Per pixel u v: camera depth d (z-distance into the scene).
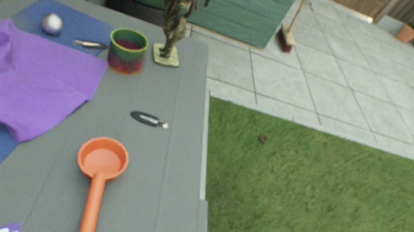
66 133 0.449
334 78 2.268
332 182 1.456
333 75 2.298
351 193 1.453
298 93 1.913
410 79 2.905
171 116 0.556
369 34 3.419
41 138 0.429
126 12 1.387
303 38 2.580
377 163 1.671
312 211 1.282
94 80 0.542
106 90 0.540
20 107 0.432
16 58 0.502
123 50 0.541
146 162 0.468
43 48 0.545
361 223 1.340
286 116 1.689
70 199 0.386
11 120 0.403
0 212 0.346
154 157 0.480
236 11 1.907
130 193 0.423
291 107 1.773
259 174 1.302
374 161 1.713
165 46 0.665
